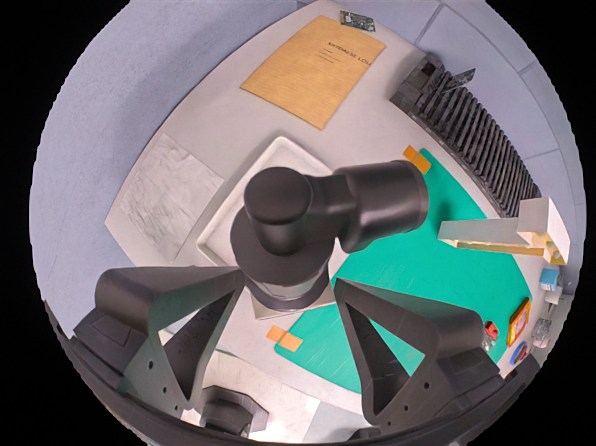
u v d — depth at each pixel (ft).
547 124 0.608
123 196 0.923
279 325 0.943
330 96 1.003
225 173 0.965
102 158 0.882
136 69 0.709
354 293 0.283
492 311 1.010
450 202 1.018
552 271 0.914
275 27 1.026
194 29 0.826
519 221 0.398
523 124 0.860
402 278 0.981
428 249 0.997
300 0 1.205
